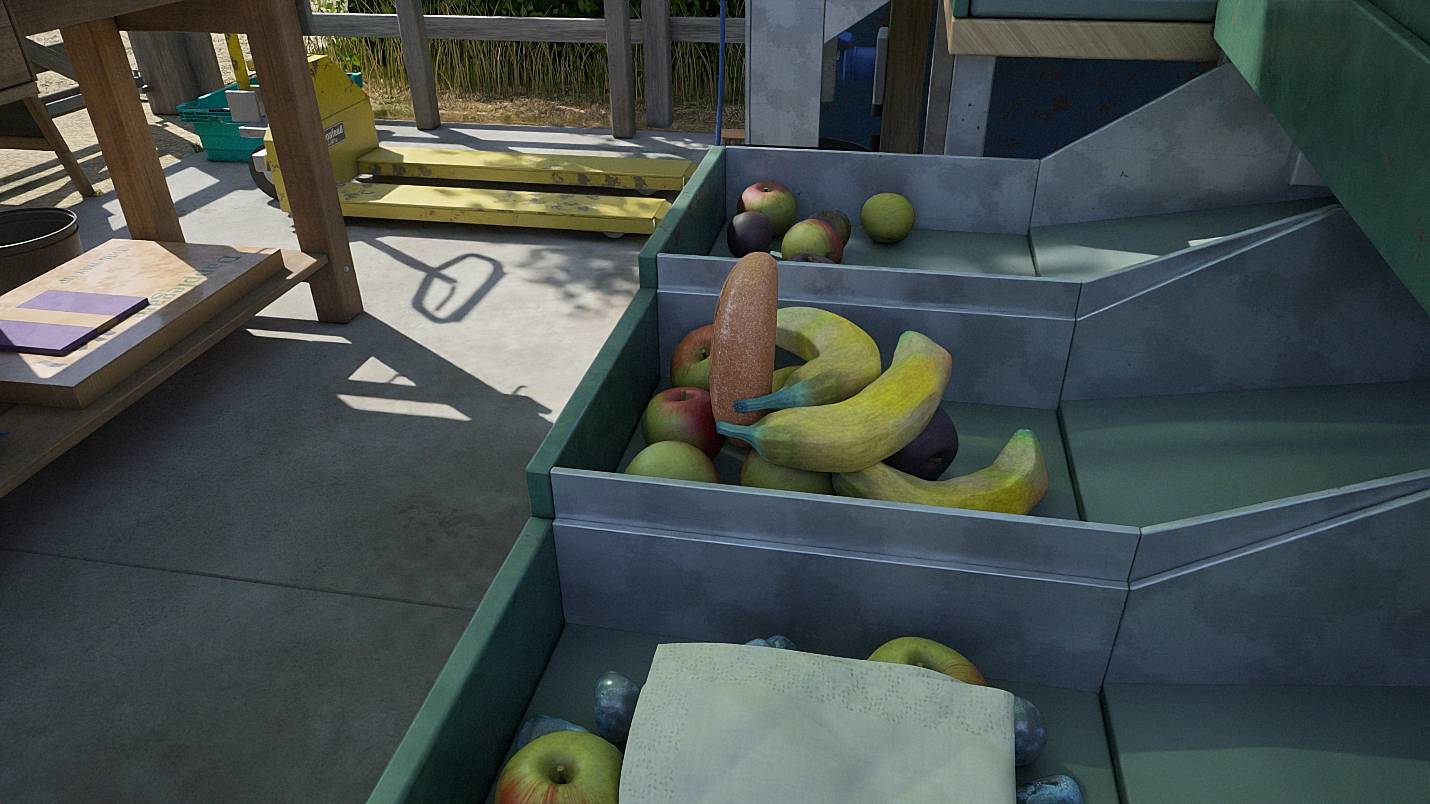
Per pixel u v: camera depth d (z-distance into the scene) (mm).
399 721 1241
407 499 1656
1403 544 456
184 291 1879
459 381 2012
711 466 593
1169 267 674
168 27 2039
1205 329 686
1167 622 506
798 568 535
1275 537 472
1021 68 1985
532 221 2689
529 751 437
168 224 2252
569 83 4345
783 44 1373
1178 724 503
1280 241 645
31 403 1591
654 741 434
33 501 1663
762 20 1362
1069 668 535
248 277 1973
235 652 1349
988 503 574
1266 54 741
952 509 507
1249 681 516
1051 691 541
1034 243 945
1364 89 578
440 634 1375
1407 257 513
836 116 2106
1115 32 899
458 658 463
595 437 625
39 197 3084
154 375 1679
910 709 453
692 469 577
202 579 1483
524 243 2689
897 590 530
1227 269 662
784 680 451
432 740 422
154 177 2196
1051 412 738
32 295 1870
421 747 418
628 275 2486
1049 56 921
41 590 1465
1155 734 500
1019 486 591
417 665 1324
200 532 1583
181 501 1658
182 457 1776
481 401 1940
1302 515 465
